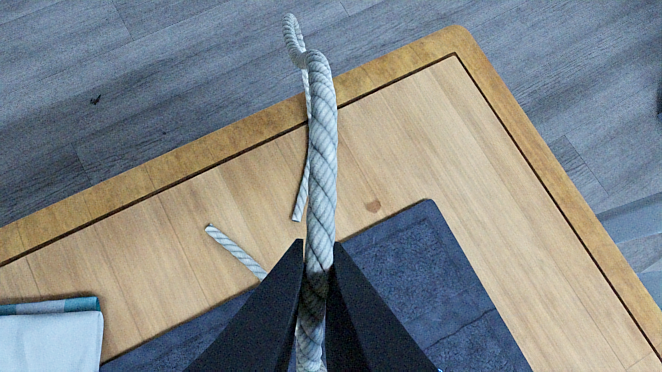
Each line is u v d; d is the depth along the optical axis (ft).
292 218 1.019
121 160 3.554
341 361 0.284
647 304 1.063
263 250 1.011
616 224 1.813
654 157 3.938
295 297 0.277
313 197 0.317
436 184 1.086
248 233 1.019
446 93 1.155
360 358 0.245
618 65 4.164
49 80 3.684
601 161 3.887
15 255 0.975
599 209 3.766
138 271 0.978
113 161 3.546
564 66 4.115
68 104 3.642
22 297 0.946
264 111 1.125
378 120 1.119
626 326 1.031
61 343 0.872
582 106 4.017
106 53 3.788
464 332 0.985
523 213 1.084
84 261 0.975
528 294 1.033
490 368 0.969
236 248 0.988
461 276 1.018
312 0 4.089
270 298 0.273
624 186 3.841
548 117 3.961
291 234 1.026
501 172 1.108
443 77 1.167
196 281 0.982
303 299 0.335
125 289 0.966
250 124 1.104
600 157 3.896
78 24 3.838
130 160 3.559
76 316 0.885
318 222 0.315
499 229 1.069
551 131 3.926
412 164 1.095
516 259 1.053
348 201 1.058
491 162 1.113
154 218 1.011
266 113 1.119
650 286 1.895
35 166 3.487
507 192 1.096
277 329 0.248
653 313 1.058
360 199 1.061
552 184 1.121
